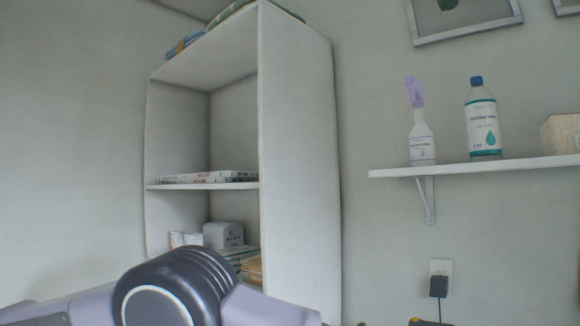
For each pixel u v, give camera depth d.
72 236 0.954
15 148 0.802
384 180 0.855
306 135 0.818
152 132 1.205
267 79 0.707
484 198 0.657
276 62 0.739
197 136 1.395
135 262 1.159
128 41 1.193
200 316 0.152
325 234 0.858
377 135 0.876
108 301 0.165
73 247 0.951
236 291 0.193
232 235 1.140
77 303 0.169
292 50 0.799
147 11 1.268
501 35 0.623
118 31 1.151
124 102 1.180
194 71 1.166
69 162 0.974
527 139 0.586
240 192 1.264
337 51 0.984
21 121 0.823
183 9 1.401
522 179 0.592
